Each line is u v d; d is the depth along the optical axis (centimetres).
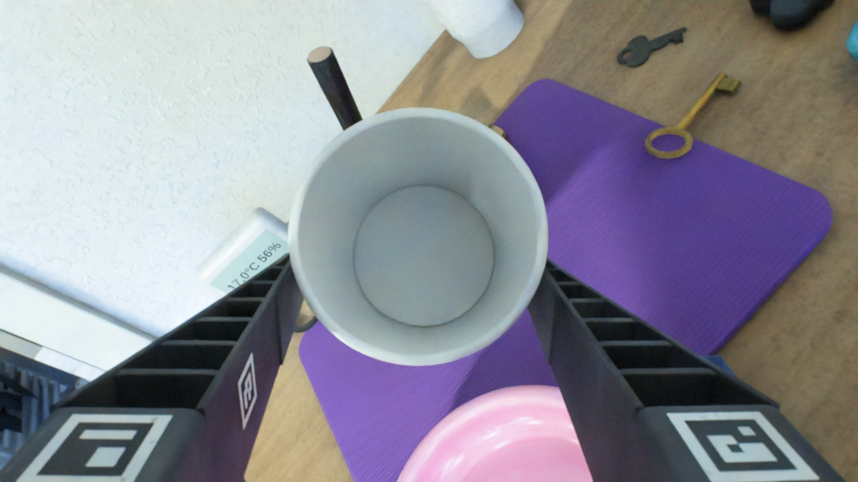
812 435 19.9
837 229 22.8
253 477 36.6
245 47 45.4
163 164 45.7
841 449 19.2
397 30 51.0
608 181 30.7
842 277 21.8
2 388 194.0
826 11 28.1
